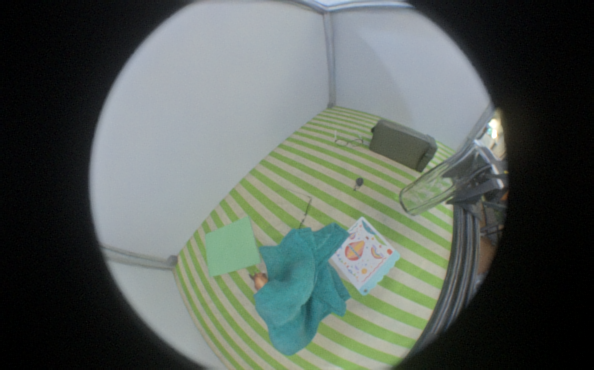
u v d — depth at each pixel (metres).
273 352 0.124
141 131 0.135
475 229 0.138
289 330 0.108
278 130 0.553
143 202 0.185
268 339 0.152
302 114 0.631
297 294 0.152
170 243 0.290
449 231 0.203
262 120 0.452
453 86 0.192
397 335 0.096
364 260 0.251
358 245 0.278
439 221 0.236
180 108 0.199
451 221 0.216
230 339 0.141
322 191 0.403
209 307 0.205
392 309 0.150
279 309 0.125
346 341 0.128
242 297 0.234
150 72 0.085
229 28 0.149
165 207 0.256
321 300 0.192
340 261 0.265
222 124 0.329
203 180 0.357
